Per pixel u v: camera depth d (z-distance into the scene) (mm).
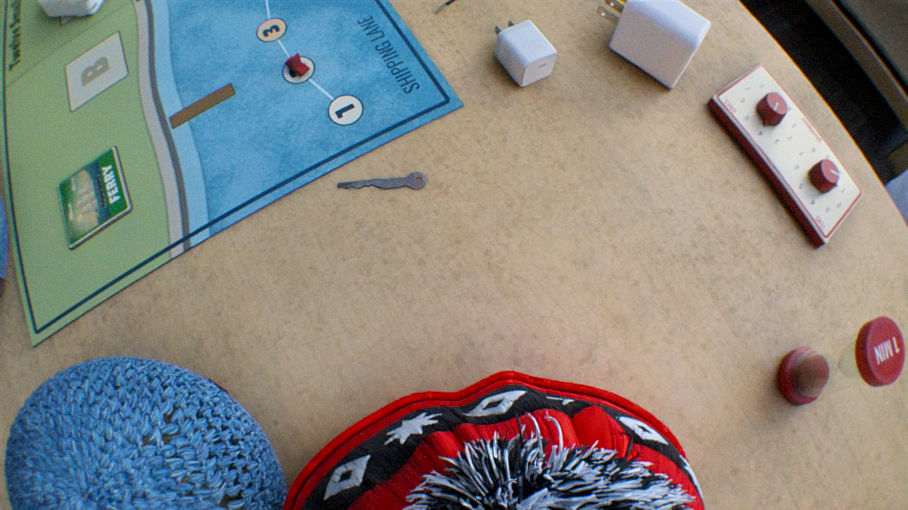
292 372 344
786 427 337
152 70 415
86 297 350
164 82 411
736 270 375
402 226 378
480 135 402
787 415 340
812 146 397
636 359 353
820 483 322
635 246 379
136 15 437
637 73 428
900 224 396
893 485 318
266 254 368
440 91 411
